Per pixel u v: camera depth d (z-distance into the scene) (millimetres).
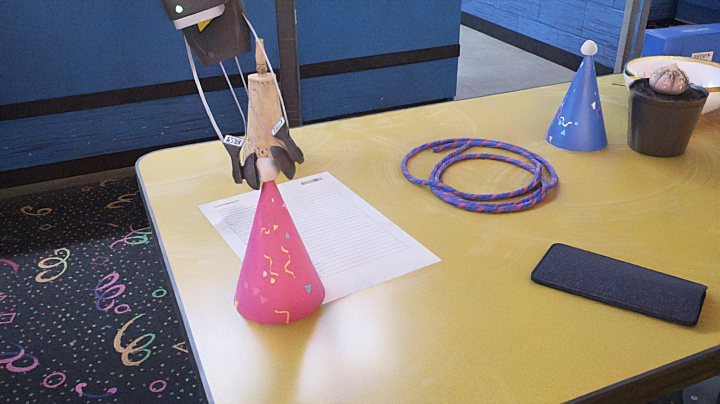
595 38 3679
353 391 621
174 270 801
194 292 761
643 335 687
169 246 849
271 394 619
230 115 2812
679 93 1041
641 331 693
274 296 702
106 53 2506
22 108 2459
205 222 902
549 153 1090
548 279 764
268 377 639
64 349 1785
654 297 718
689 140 1131
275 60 2785
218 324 710
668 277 758
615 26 3525
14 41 2365
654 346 672
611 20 3543
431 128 1190
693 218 898
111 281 2062
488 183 996
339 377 638
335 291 760
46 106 2489
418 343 680
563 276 763
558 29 3946
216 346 679
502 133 1167
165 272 830
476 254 825
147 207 944
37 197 2561
